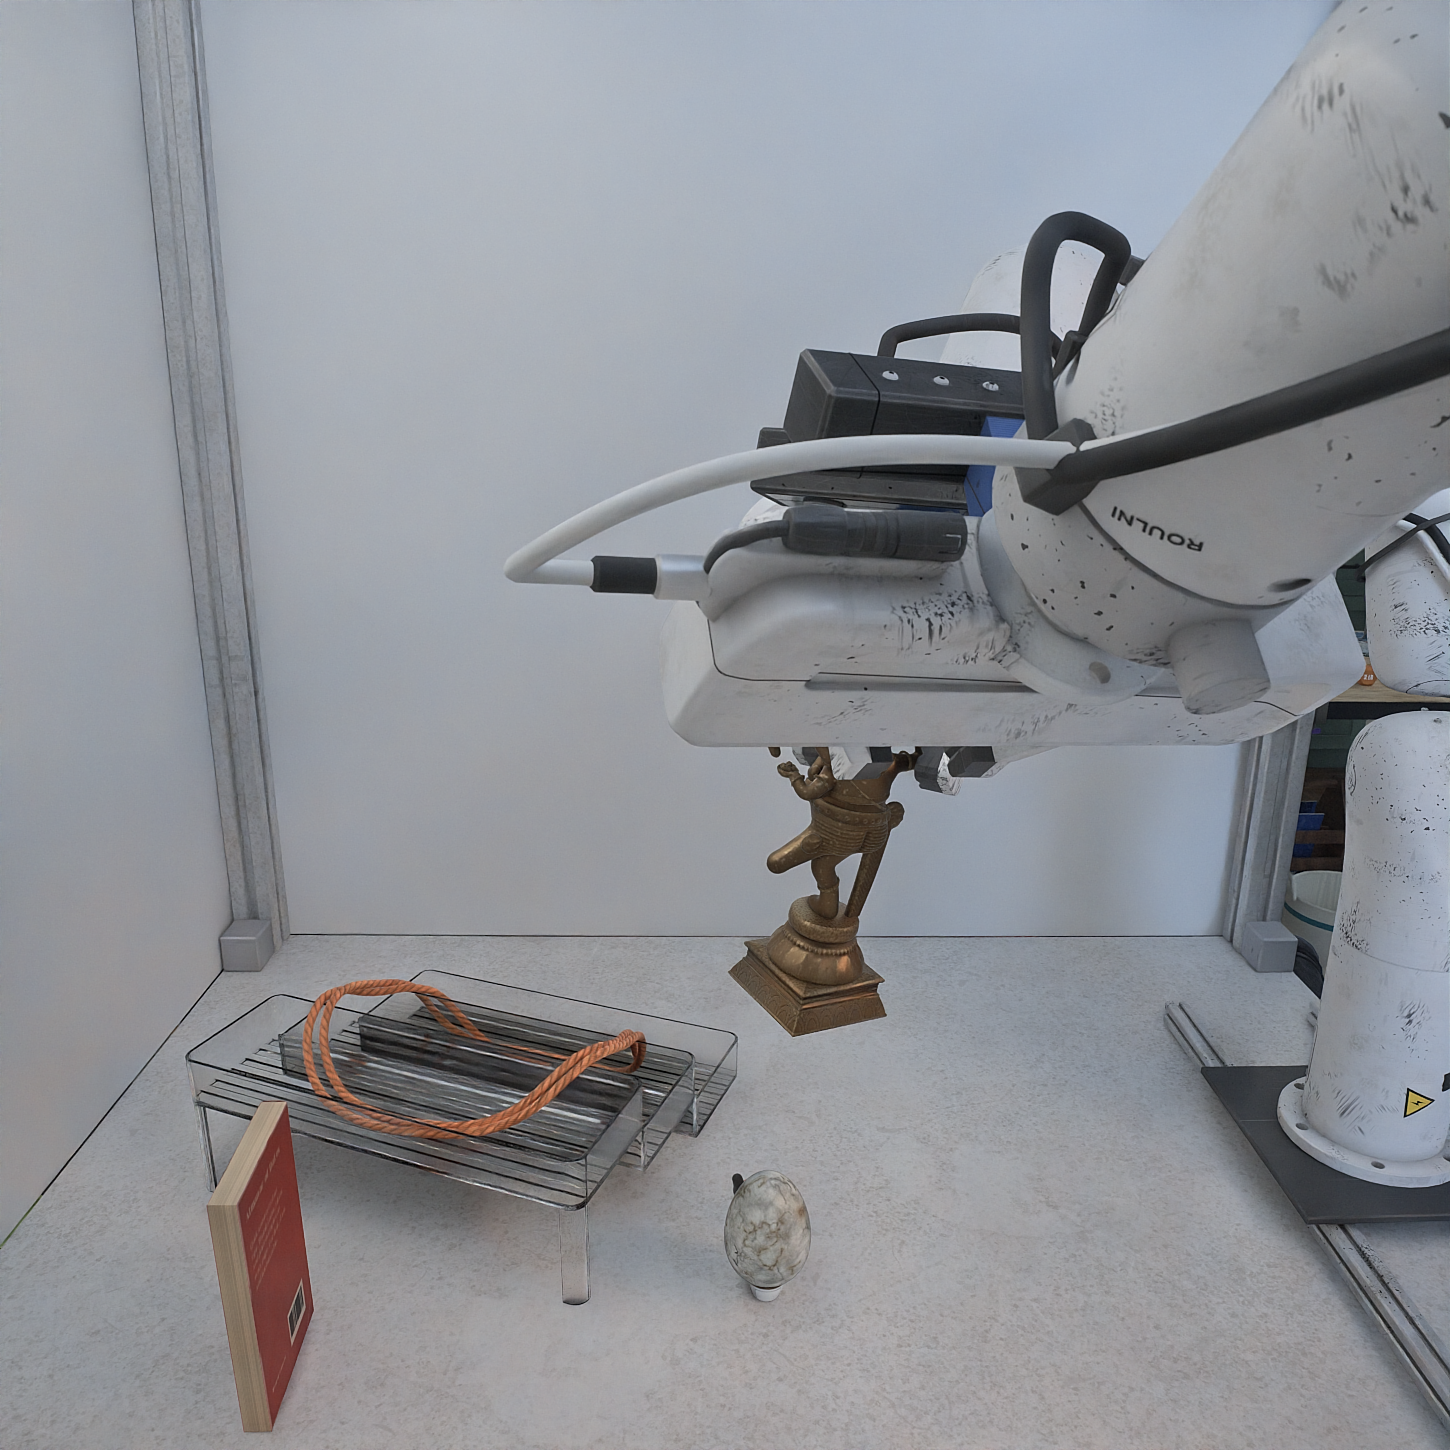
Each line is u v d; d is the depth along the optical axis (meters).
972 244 1.008
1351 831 0.778
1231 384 0.211
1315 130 0.184
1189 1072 0.963
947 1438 0.623
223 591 1.045
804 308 1.021
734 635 0.288
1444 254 0.175
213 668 1.065
